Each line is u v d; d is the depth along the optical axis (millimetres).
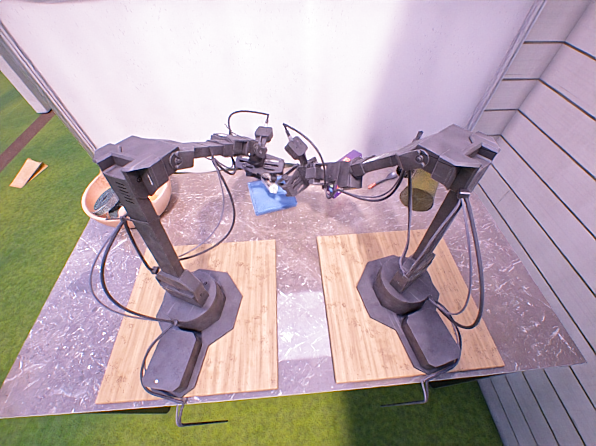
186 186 957
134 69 710
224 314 644
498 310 670
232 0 608
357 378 565
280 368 592
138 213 389
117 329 645
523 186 942
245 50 693
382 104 856
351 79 786
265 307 663
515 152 966
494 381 1144
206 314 583
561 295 827
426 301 661
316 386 570
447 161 335
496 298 690
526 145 918
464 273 736
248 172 795
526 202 934
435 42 724
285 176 727
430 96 857
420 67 775
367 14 657
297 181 705
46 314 668
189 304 586
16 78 2530
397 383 572
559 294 834
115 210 784
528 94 896
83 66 696
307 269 746
